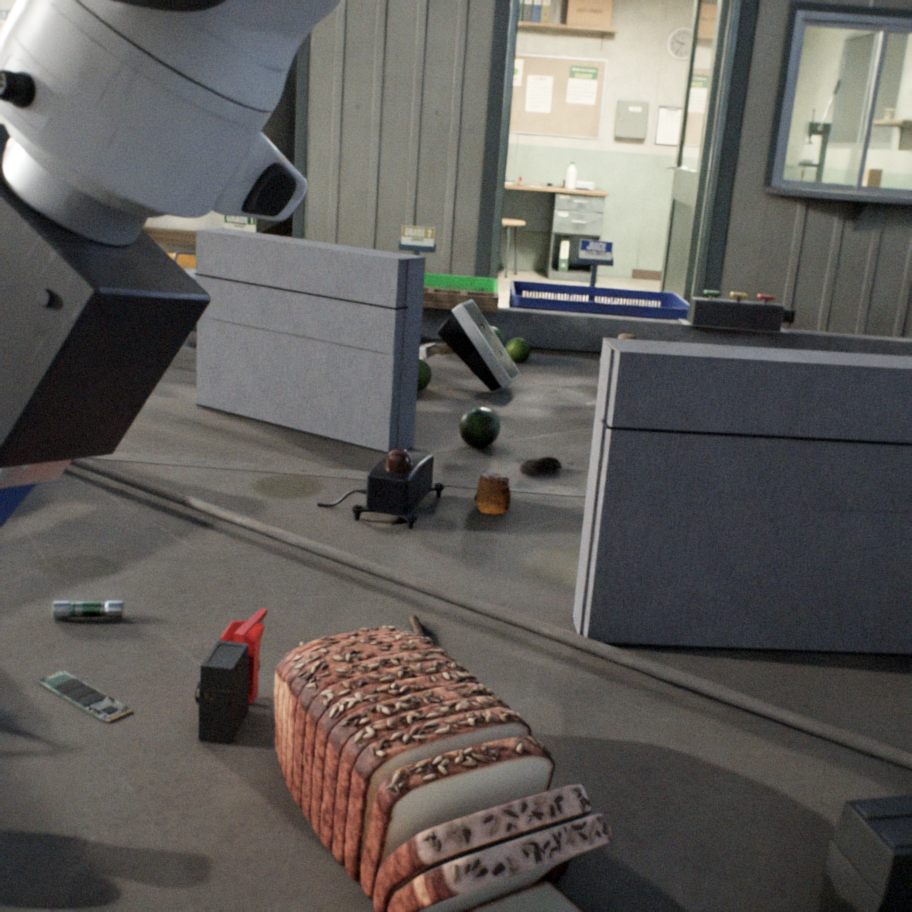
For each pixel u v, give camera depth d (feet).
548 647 2.867
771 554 2.855
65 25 1.109
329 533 3.552
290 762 2.123
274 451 4.392
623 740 2.443
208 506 3.546
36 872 1.880
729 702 2.569
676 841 2.099
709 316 6.876
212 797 2.125
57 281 1.194
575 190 29.126
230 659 2.312
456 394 5.602
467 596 2.991
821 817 2.212
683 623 2.893
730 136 17.044
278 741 2.246
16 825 1.998
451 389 5.704
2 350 1.235
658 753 2.401
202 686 2.285
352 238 17.651
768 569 2.866
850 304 17.740
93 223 1.247
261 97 1.206
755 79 16.834
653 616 2.881
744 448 2.759
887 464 2.799
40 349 1.212
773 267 17.609
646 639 2.898
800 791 2.298
